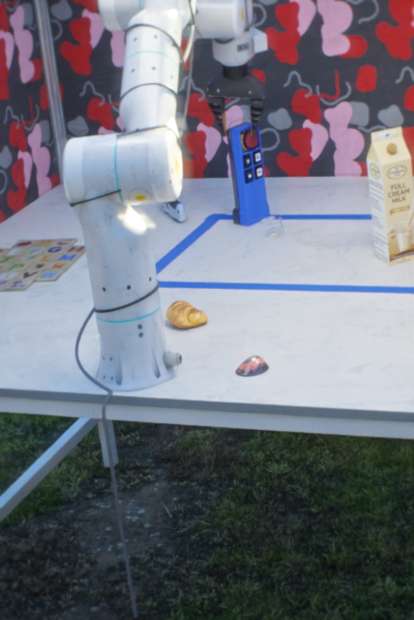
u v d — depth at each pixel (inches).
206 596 135.83
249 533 145.17
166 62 97.58
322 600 131.55
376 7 132.78
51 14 147.59
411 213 113.54
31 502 158.96
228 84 124.33
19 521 155.12
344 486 152.12
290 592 133.10
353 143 138.76
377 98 136.05
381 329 101.95
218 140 144.80
